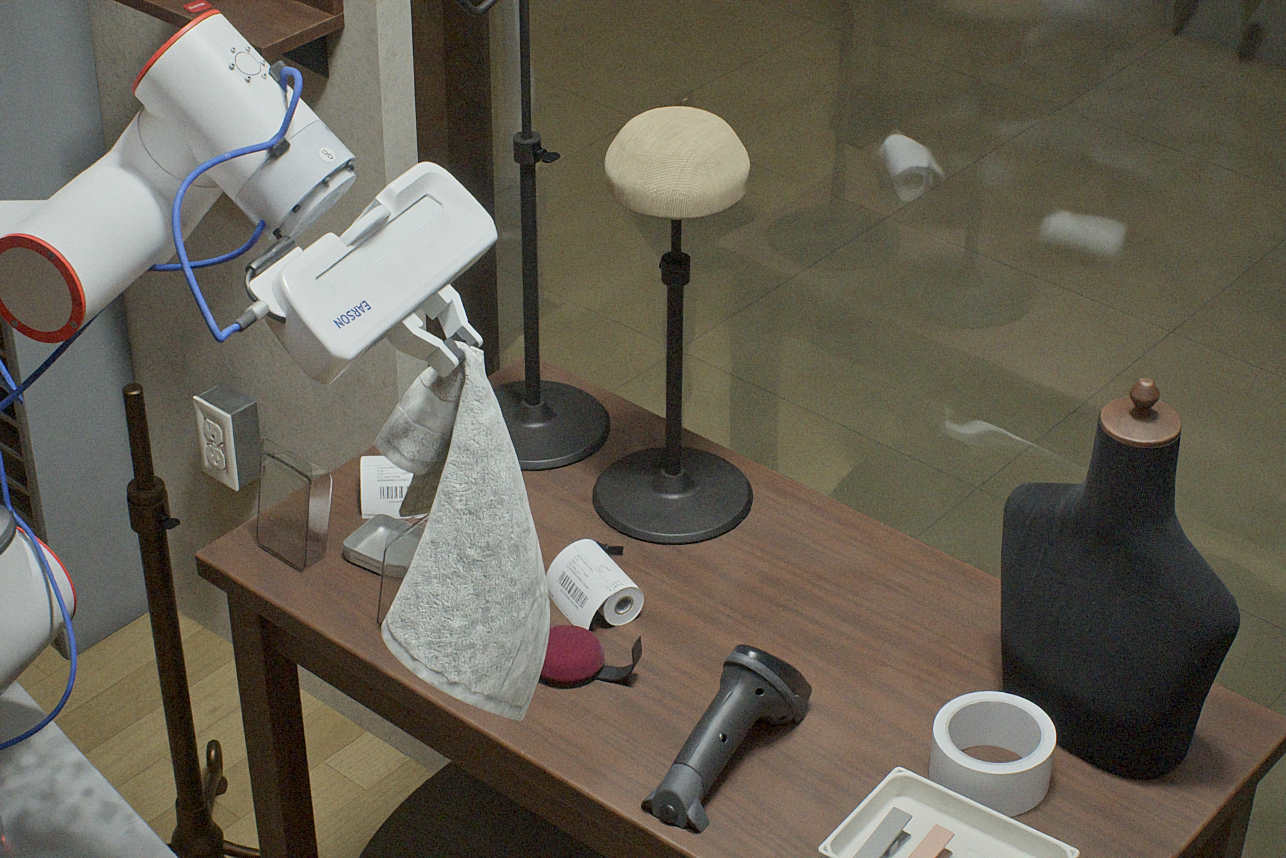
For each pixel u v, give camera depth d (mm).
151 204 1562
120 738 3117
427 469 1606
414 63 2569
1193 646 1825
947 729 1902
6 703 2139
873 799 1868
